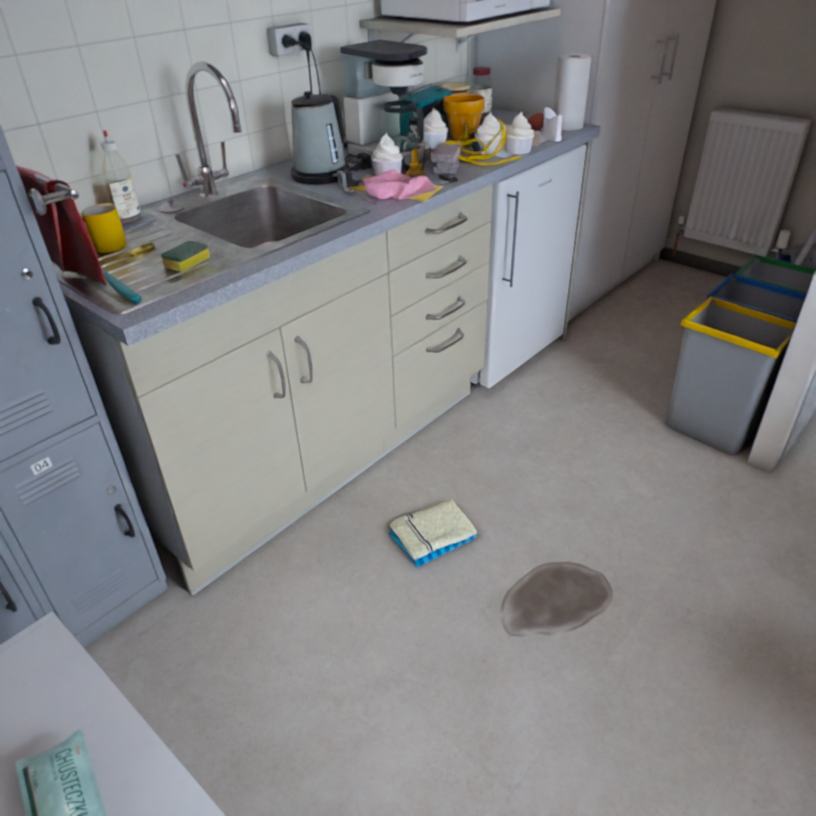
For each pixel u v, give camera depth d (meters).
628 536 2.078
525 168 2.204
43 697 1.202
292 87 2.142
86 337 1.517
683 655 1.747
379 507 2.206
